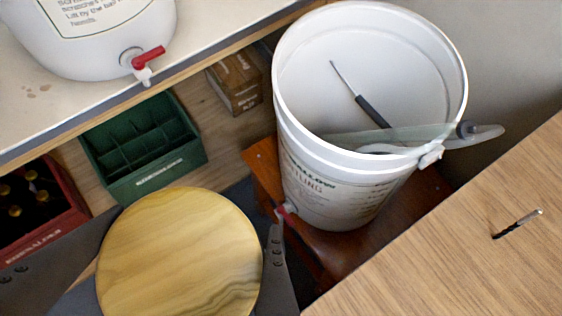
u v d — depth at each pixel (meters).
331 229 1.000
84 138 1.331
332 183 0.736
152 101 1.383
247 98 1.460
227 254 0.163
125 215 0.166
